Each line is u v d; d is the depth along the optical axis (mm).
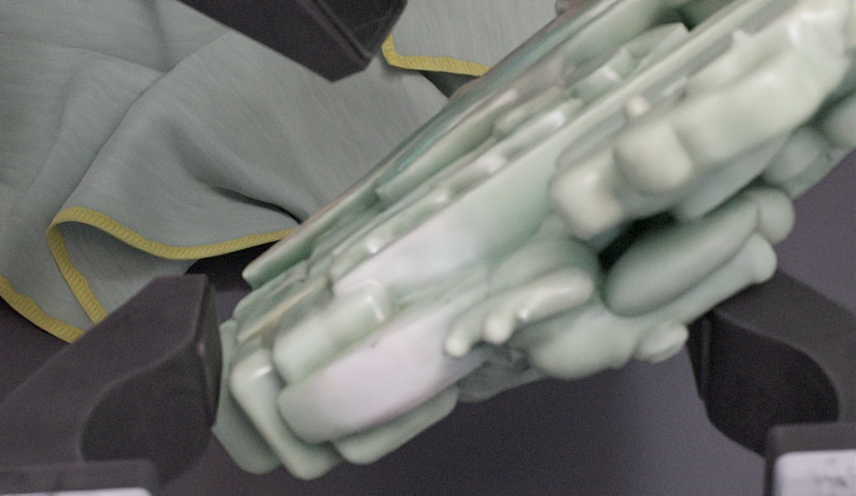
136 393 260
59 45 506
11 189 488
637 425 466
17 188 487
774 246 488
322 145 489
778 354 259
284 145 486
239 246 461
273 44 291
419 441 462
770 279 273
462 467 460
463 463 460
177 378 266
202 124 471
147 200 468
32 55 491
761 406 266
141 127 469
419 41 479
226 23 291
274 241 485
